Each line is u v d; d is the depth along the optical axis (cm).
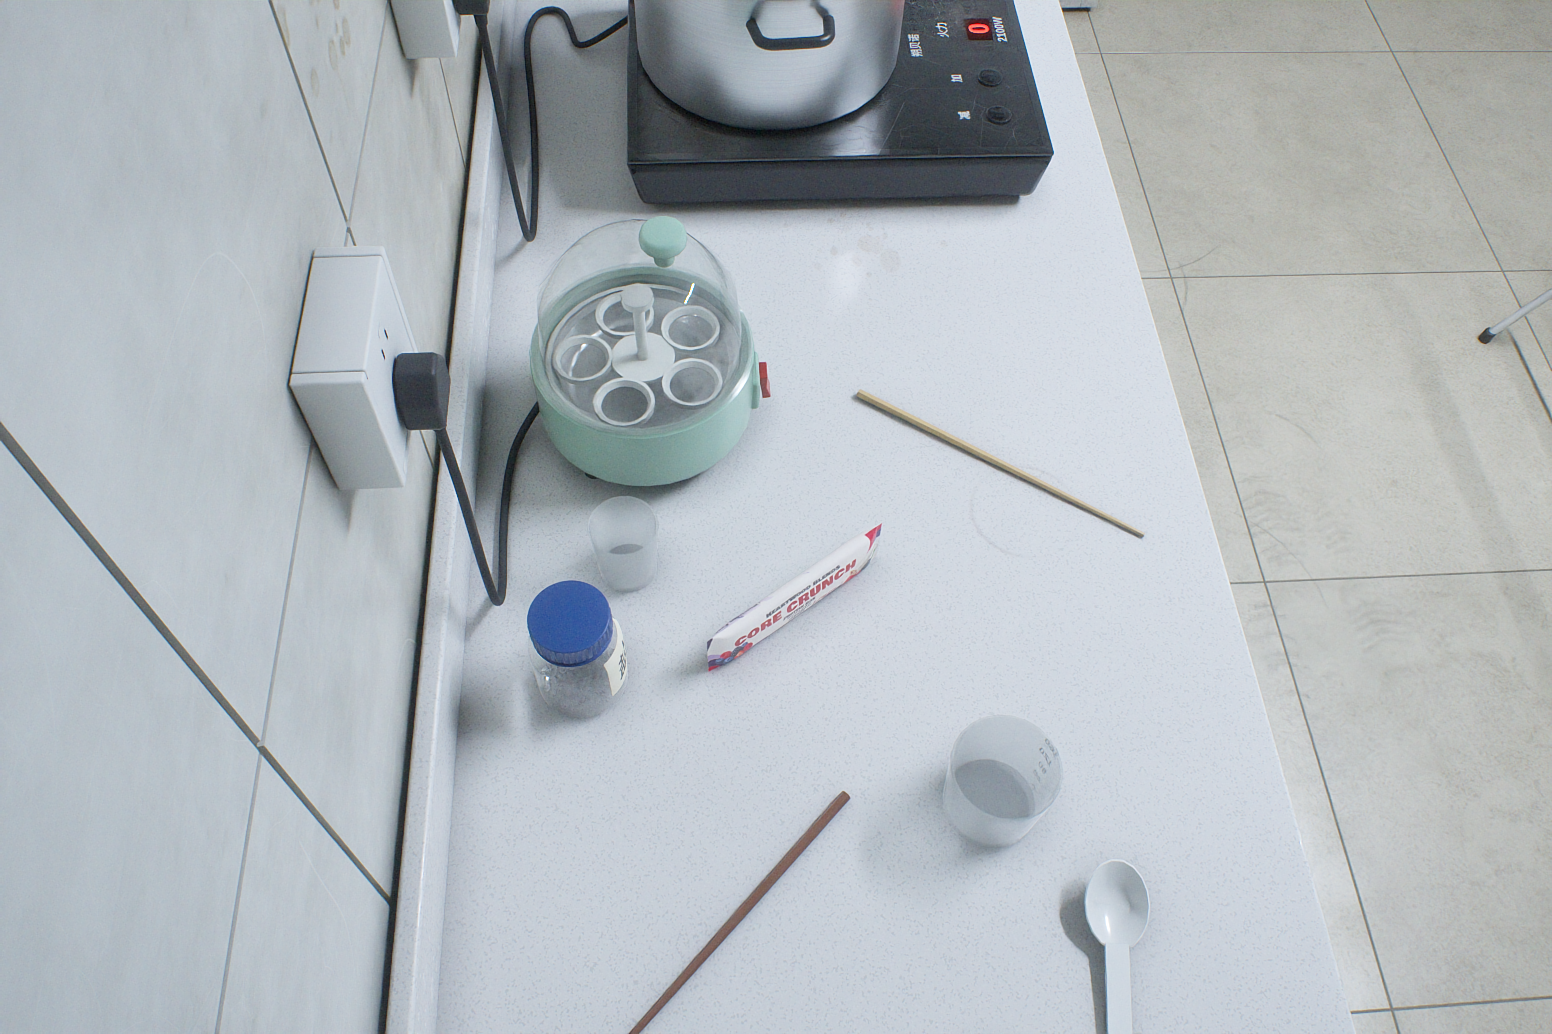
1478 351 207.9
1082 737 83.1
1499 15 257.6
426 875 71.5
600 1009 73.2
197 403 46.4
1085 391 98.7
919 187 107.0
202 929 44.9
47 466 35.5
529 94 114.9
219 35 49.7
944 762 81.9
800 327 101.4
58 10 36.8
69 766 36.1
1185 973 75.1
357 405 58.0
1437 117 239.4
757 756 81.8
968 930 76.2
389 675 72.9
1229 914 77.1
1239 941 76.2
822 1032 72.8
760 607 82.9
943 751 82.3
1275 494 191.2
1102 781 81.5
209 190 48.2
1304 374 204.1
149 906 40.8
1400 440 197.4
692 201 107.0
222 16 50.0
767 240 106.5
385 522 73.3
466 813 79.3
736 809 79.9
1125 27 251.2
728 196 106.6
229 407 49.6
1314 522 188.7
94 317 38.6
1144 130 234.7
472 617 86.7
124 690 39.7
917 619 87.5
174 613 43.7
